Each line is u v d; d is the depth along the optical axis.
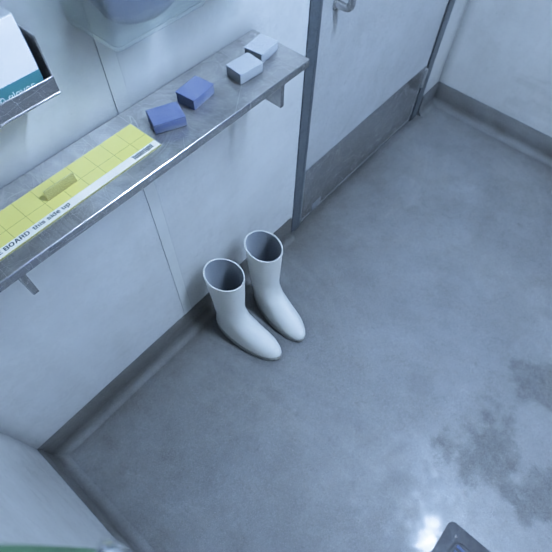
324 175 1.953
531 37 1.990
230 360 1.722
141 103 0.942
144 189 1.116
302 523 1.457
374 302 1.861
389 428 1.611
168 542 1.423
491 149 2.319
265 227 1.788
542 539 1.454
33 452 1.366
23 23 0.696
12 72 0.647
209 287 1.463
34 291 0.821
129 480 1.508
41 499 1.044
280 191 1.706
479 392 1.684
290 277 1.912
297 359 1.730
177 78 0.985
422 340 1.782
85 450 1.552
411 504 1.492
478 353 1.761
